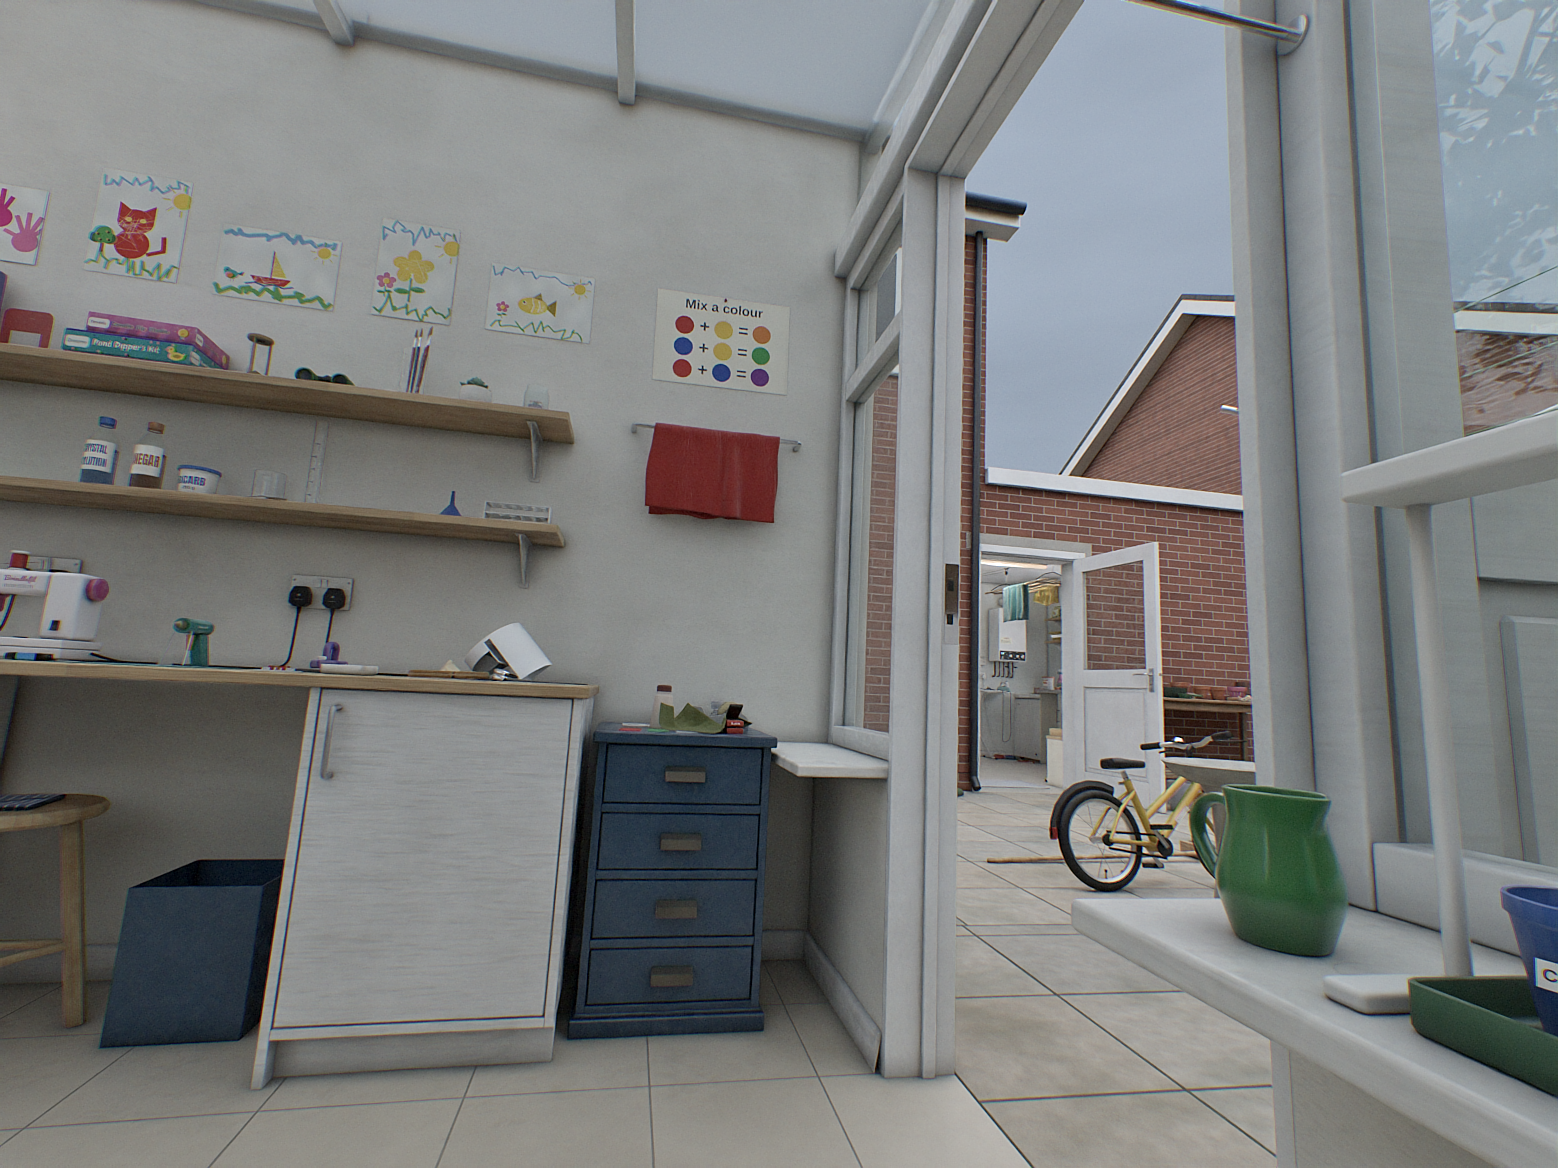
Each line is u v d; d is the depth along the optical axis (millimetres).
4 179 1935
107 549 1868
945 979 1500
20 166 1947
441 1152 1166
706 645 2141
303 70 2128
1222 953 469
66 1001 1511
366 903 1390
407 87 2183
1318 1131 579
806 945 2035
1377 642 625
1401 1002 388
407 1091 1330
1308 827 479
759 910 1668
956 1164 1198
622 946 1600
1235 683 6445
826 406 2319
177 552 1899
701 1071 1442
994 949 2225
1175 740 3389
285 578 1941
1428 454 406
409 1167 1129
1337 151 690
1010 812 4944
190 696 1861
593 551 2111
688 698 2110
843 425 2277
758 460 2165
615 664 2082
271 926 1579
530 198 2214
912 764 1547
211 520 1924
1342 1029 367
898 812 1527
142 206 1991
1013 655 9637
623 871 1620
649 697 2089
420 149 2166
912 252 1712
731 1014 1615
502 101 2237
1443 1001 353
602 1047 1517
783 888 2093
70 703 1809
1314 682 651
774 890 2087
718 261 2310
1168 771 6008
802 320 2342
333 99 2135
